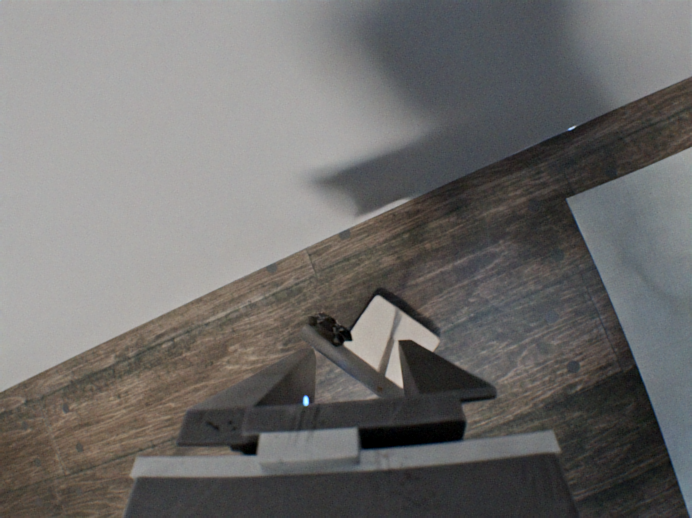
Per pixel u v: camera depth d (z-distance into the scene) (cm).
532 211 29.8
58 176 9.5
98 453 35.2
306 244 31.5
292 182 17.2
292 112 11.6
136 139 9.6
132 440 34.6
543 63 15.3
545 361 29.0
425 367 12.0
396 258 31.4
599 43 15.3
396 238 31.5
